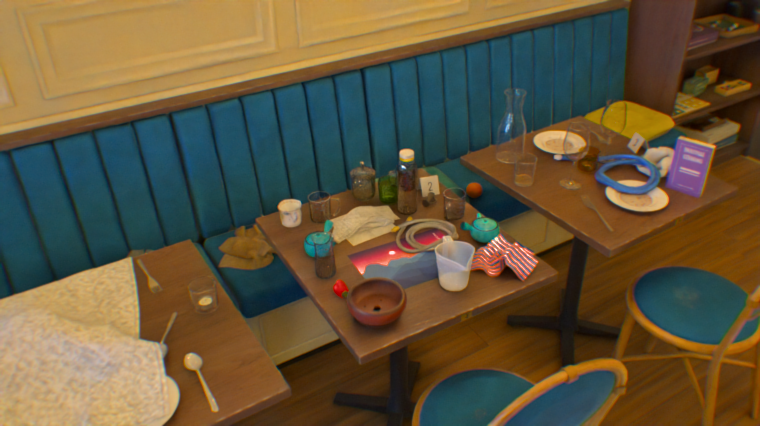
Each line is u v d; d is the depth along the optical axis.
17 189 2.044
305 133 2.494
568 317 2.588
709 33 3.248
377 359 2.543
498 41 2.837
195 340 1.596
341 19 2.501
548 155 2.372
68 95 2.103
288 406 2.355
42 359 1.418
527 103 3.037
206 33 2.253
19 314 1.473
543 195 2.138
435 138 2.825
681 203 2.081
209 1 2.208
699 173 2.074
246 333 1.614
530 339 2.620
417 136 2.772
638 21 3.264
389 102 2.644
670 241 3.168
